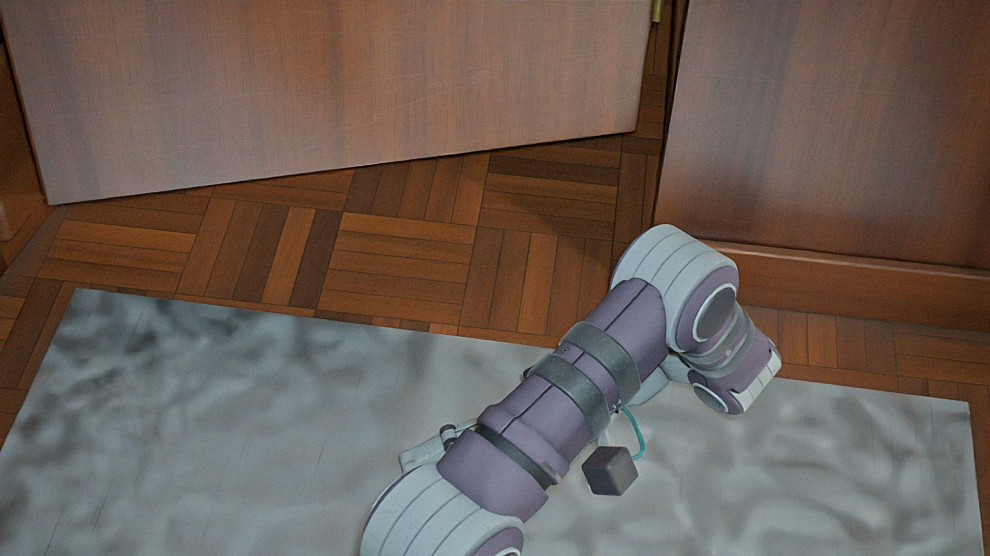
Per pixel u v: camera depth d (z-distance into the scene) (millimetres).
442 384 1180
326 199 1347
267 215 1331
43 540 1069
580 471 1126
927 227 1197
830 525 1099
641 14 1109
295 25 1046
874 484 1126
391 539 756
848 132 1137
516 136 1170
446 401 1168
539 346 1234
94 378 1173
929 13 1051
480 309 1261
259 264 1289
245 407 1158
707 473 1128
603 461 925
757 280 1247
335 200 1347
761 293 1258
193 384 1172
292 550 1070
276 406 1160
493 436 773
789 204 1197
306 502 1099
